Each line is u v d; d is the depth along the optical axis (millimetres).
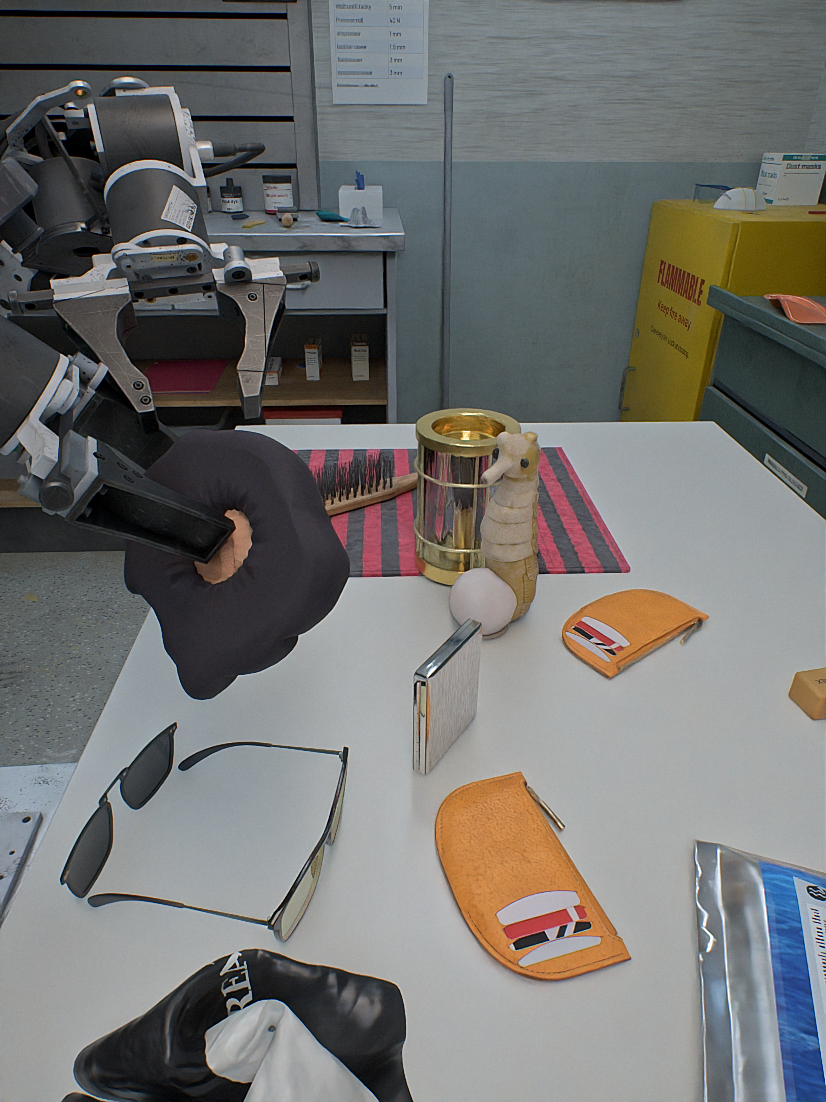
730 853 489
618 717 629
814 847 517
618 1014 419
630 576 827
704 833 527
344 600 783
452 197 2349
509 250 2435
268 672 679
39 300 425
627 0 2116
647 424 1250
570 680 671
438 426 786
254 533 383
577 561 847
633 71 2202
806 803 550
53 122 495
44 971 439
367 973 438
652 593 774
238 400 2147
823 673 637
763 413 1596
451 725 583
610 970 441
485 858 490
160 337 2486
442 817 524
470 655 576
